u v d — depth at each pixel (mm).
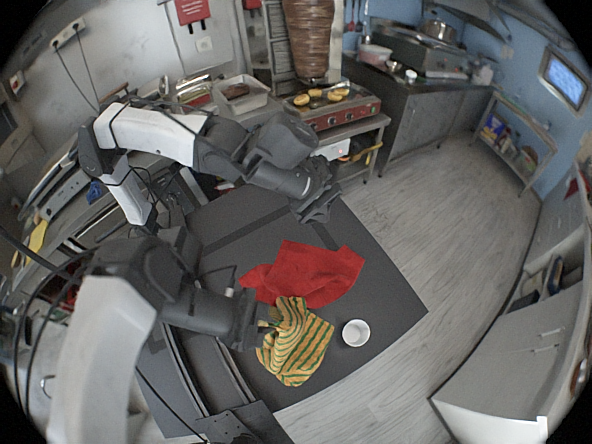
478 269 1136
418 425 657
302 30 678
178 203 671
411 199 1491
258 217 635
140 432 602
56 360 710
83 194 563
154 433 629
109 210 603
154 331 453
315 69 866
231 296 257
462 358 839
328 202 361
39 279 458
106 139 205
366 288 504
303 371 388
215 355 429
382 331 442
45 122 435
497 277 1073
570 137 602
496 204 1422
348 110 921
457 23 1101
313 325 458
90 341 73
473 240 1261
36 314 519
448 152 1801
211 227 626
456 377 695
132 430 547
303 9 568
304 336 443
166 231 237
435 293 1102
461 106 1308
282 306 413
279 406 359
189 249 247
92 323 83
